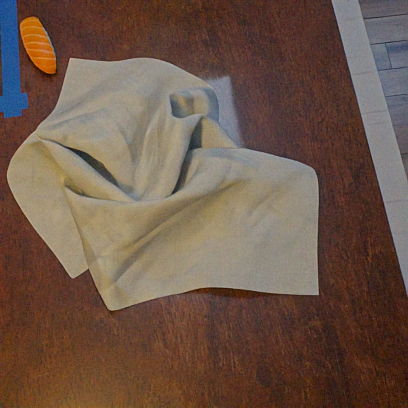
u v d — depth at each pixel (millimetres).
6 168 639
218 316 586
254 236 598
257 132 652
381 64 1660
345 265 602
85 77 673
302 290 593
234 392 562
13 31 696
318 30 695
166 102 599
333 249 608
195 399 560
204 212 606
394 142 651
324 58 683
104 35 694
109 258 575
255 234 599
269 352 574
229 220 605
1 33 695
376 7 1723
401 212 624
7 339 579
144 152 640
